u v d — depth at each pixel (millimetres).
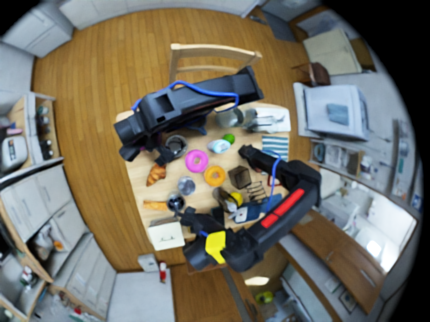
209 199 684
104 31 530
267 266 2337
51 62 520
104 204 1348
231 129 555
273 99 1078
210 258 263
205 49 330
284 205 226
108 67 784
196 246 287
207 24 636
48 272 691
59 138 977
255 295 3023
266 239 210
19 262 520
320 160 1314
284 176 307
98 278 1255
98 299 1084
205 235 289
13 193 446
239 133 565
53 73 615
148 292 1444
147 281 1606
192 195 663
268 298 2652
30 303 360
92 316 914
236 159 616
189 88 205
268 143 583
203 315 1113
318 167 1523
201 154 551
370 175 519
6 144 360
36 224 643
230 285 1413
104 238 1526
